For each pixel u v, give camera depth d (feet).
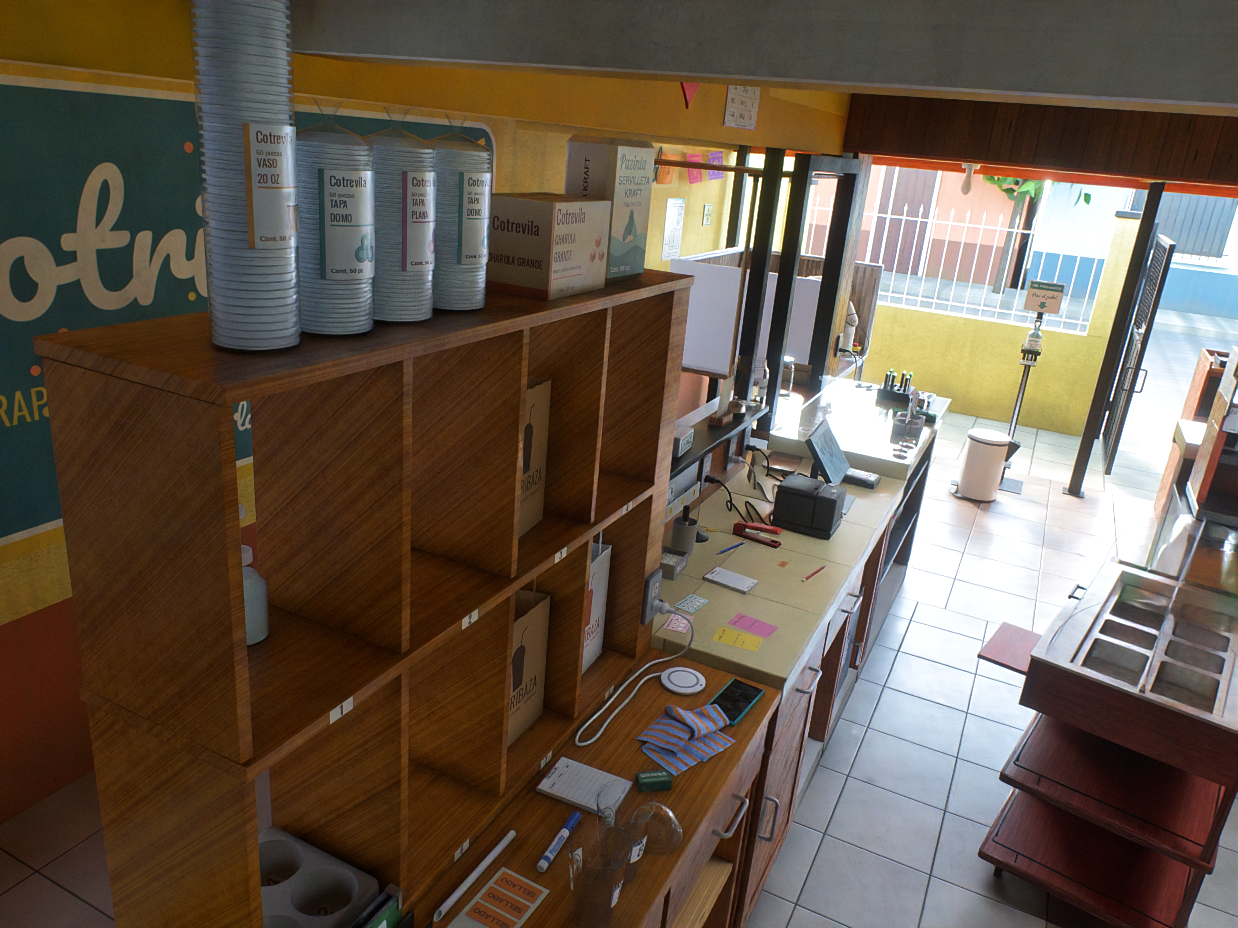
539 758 5.589
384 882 4.482
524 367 4.401
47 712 8.817
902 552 15.221
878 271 21.184
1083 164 11.985
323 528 4.009
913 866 9.159
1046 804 9.599
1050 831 9.207
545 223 4.541
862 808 9.915
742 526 9.036
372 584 3.965
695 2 3.050
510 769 5.470
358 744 4.292
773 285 17.888
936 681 12.507
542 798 5.350
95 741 3.643
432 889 4.644
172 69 3.559
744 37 3.009
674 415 6.362
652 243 19.087
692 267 18.551
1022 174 19.511
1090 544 17.750
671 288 5.756
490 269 4.752
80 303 8.194
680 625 7.282
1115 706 7.794
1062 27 2.612
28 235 7.654
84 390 3.071
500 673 4.969
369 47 3.666
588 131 7.546
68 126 7.751
